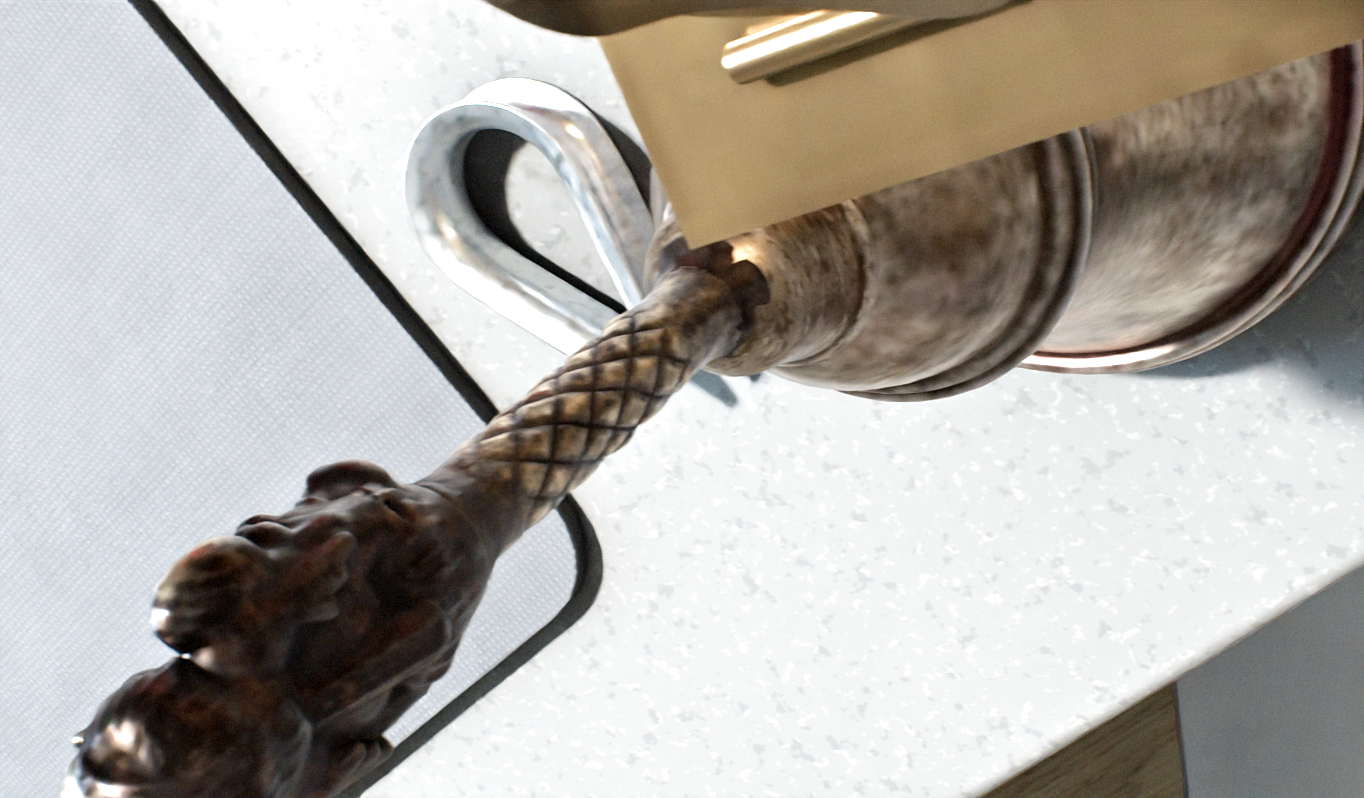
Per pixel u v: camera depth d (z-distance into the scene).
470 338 0.425
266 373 0.442
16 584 0.489
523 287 0.405
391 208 0.423
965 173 0.291
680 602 0.426
